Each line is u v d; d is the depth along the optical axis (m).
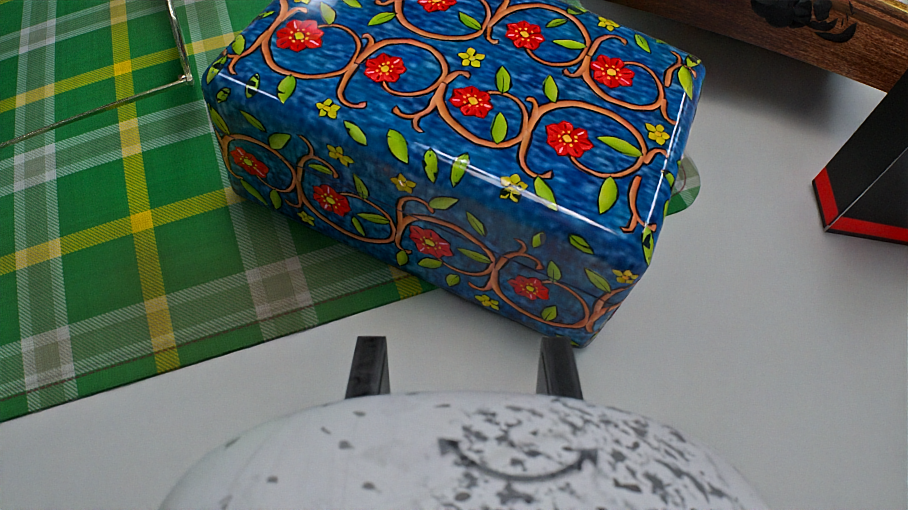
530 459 0.053
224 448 0.063
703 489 0.055
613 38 0.212
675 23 0.327
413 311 0.231
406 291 0.231
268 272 0.229
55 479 0.186
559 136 0.187
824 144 0.297
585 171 0.182
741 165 0.282
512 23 0.210
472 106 0.190
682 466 0.056
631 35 0.215
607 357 0.230
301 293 0.227
